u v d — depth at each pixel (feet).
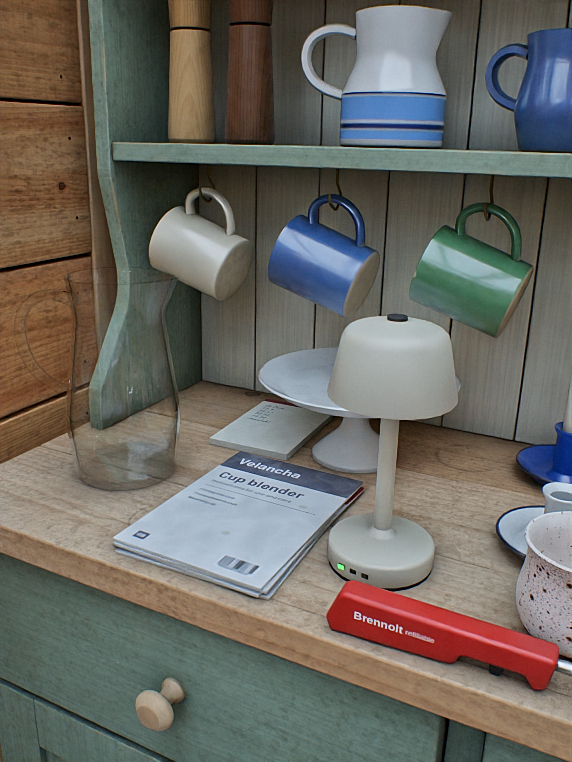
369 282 2.505
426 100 2.178
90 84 2.765
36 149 2.584
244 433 2.760
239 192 3.049
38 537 2.060
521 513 2.160
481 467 2.570
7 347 2.629
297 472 2.414
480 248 2.192
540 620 1.576
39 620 2.296
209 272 2.582
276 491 2.280
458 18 2.464
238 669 1.935
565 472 2.440
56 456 2.586
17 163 2.518
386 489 1.882
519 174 1.990
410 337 1.664
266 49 2.416
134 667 2.139
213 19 2.883
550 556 1.763
